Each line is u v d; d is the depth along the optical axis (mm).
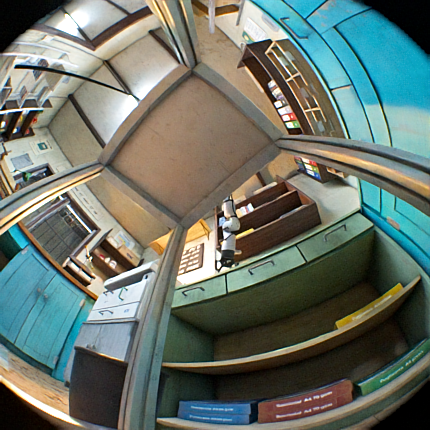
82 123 1673
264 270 643
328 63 249
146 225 2561
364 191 508
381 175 116
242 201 1789
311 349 366
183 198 538
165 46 1163
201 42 1197
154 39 1109
